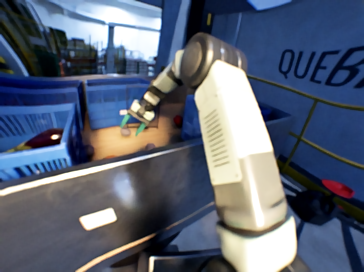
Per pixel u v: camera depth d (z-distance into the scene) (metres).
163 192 0.320
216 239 0.927
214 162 0.187
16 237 0.165
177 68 0.305
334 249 0.913
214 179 0.186
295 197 1.245
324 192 1.336
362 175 1.547
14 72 1.948
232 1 3.052
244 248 0.122
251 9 3.522
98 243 0.273
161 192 0.316
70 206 0.191
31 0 12.506
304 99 1.975
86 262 0.280
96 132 0.871
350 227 1.101
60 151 0.248
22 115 0.393
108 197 0.232
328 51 1.591
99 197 0.220
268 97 2.534
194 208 0.472
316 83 1.768
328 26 1.569
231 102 0.172
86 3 14.163
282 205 0.135
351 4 1.465
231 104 0.171
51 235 0.192
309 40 1.720
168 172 0.296
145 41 20.909
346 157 1.617
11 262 0.179
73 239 0.224
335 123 1.658
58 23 13.689
